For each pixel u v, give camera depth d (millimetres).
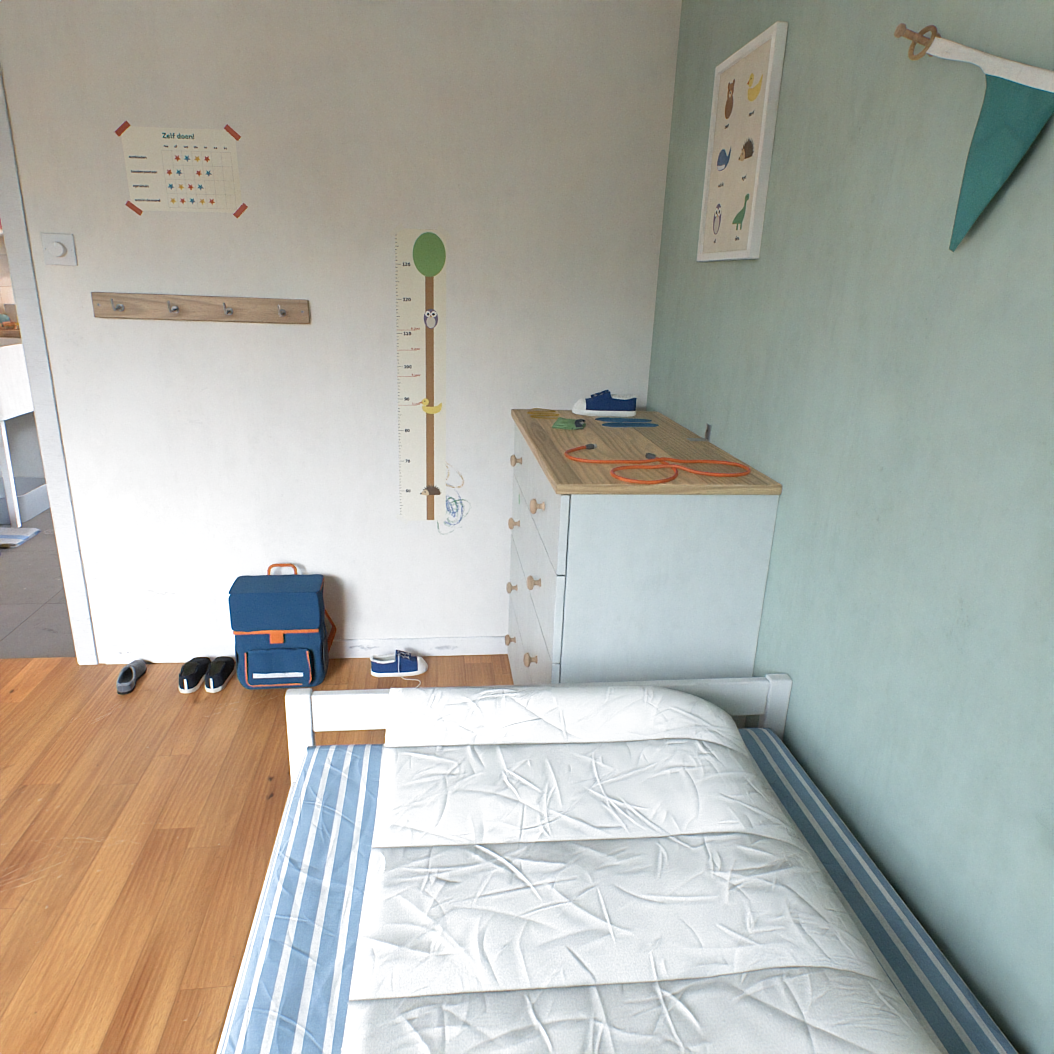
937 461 1029
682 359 2077
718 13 1808
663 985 766
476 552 2518
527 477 1946
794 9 1430
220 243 2120
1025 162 875
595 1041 707
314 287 2188
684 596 1542
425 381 2314
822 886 919
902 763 1108
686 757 1129
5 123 1955
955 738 995
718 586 1545
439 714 1186
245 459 2322
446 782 1060
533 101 2105
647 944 813
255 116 2031
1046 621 847
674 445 1807
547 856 932
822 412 1332
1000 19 913
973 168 926
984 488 942
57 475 2255
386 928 820
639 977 774
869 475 1189
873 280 1177
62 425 2222
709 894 879
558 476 1473
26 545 3476
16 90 1944
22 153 1990
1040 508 855
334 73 2022
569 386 2377
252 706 2265
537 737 1163
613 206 2221
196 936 1477
